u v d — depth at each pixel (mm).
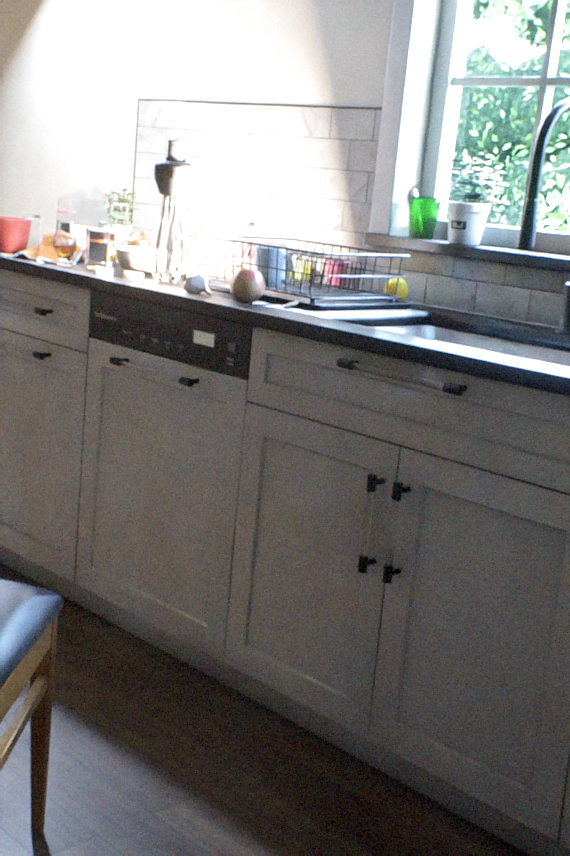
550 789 2107
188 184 2841
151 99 3689
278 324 2472
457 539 2217
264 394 2554
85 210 3997
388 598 2342
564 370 2059
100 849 2135
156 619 2890
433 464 2235
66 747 2483
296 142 3260
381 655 2368
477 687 2212
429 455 2241
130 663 2920
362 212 3108
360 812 2337
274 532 2574
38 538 3254
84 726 2580
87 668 2870
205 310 2635
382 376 2310
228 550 2679
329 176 3182
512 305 2797
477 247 2831
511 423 2112
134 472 2920
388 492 2321
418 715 2320
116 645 3020
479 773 2216
